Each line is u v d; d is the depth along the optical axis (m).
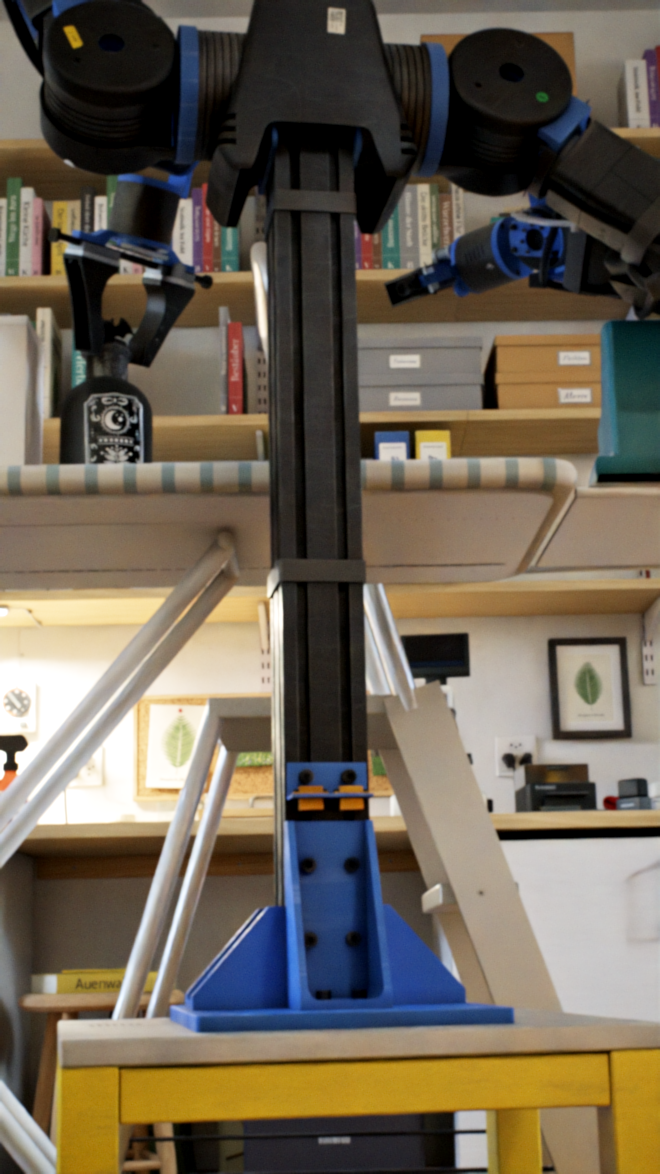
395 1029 1.009
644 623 3.699
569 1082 1.015
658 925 3.011
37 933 3.564
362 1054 0.997
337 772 1.174
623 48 4.018
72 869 3.564
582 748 3.655
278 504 1.220
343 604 1.213
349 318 1.252
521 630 3.711
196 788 1.709
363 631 1.202
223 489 1.324
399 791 2.026
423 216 3.648
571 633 3.710
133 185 1.434
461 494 1.336
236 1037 0.987
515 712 3.672
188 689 3.679
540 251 1.465
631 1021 1.047
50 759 1.381
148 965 1.662
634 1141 1.012
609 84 3.998
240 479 1.317
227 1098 0.980
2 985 3.199
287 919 1.141
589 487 1.362
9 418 1.424
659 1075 1.023
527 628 3.712
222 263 3.624
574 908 3.017
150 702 3.660
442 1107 0.999
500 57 1.307
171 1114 0.973
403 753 1.701
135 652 1.401
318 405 1.233
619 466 1.358
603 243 1.392
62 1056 0.968
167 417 3.525
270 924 1.146
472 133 1.303
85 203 3.651
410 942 1.159
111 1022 1.225
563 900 3.020
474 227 3.917
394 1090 0.997
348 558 1.212
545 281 1.476
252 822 3.022
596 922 3.012
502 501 1.358
